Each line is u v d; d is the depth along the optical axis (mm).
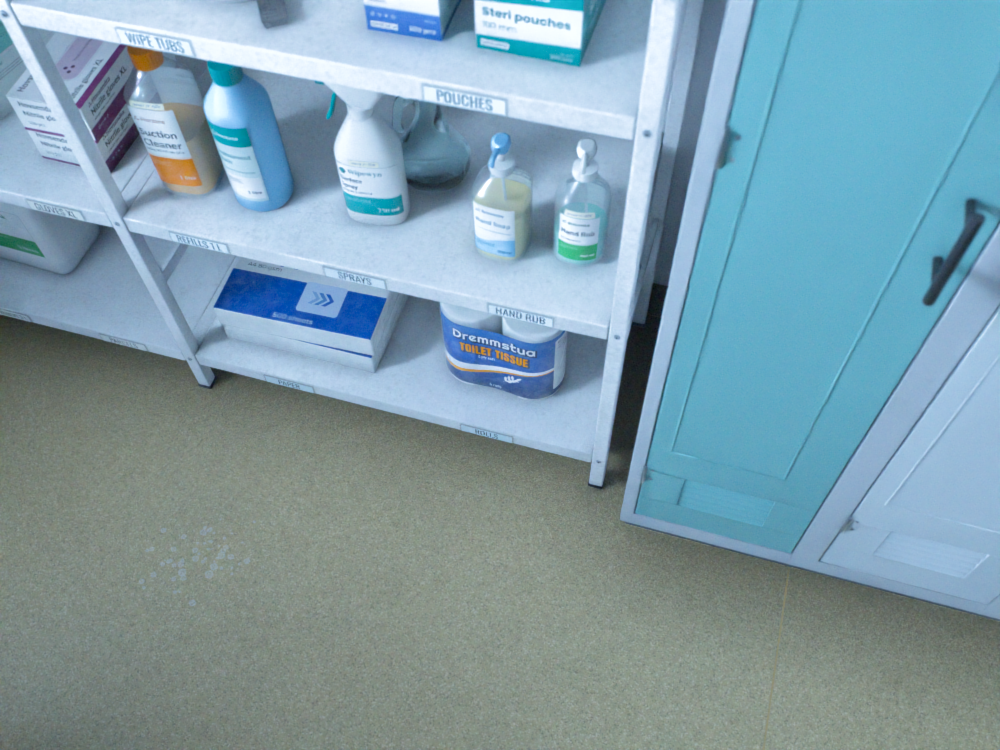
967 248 836
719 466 1361
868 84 779
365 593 1641
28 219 1742
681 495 1479
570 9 987
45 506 1746
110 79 1442
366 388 1724
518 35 1035
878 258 936
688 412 1268
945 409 1102
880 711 1513
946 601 1503
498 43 1051
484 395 1709
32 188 1492
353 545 1689
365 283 1401
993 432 1111
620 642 1583
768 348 1104
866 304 995
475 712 1529
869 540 1412
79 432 1829
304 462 1781
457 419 1684
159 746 1514
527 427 1671
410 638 1596
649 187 1075
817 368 1108
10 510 1744
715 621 1598
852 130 821
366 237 1419
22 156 1530
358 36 1083
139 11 1118
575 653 1576
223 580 1660
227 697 1552
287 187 1445
